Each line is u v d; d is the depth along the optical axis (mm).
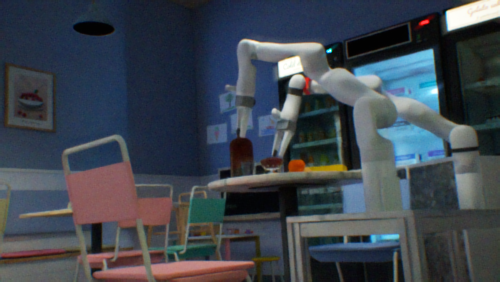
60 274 4077
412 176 2828
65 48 5001
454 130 2111
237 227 5675
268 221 5421
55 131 4761
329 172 1795
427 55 4132
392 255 2259
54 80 4833
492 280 2487
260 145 5584
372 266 3935
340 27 5098
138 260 3031
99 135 5138
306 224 1390
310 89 2393
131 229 5258
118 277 1542
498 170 2615
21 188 4470
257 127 5632
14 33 4643
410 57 4154
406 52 3907
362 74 4314
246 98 2070
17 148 4501
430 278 2709
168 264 1770
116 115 5330
